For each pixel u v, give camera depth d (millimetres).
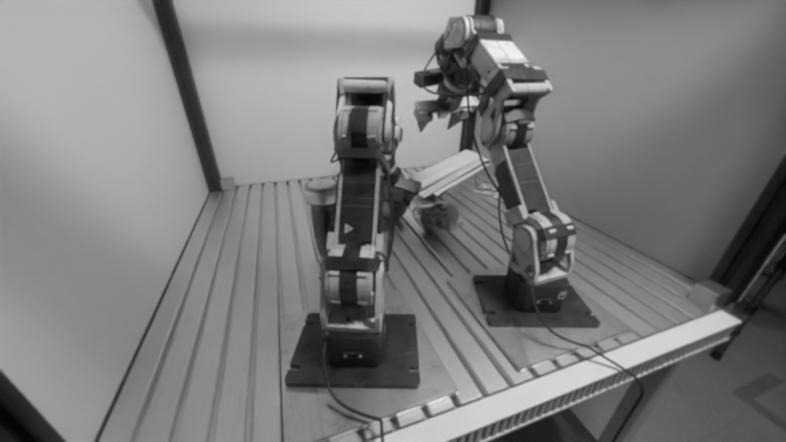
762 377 1334
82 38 460
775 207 485
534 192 507
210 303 559
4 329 273
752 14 497
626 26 672
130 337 458
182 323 516
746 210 539
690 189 609
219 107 964
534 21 898
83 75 448
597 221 808
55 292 335
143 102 635
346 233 406
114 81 533
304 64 988
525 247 484
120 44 577
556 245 463
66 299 349
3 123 306
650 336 500
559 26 825
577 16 773
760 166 514
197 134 944
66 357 336
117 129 517
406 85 1125
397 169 720
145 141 615
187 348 471
